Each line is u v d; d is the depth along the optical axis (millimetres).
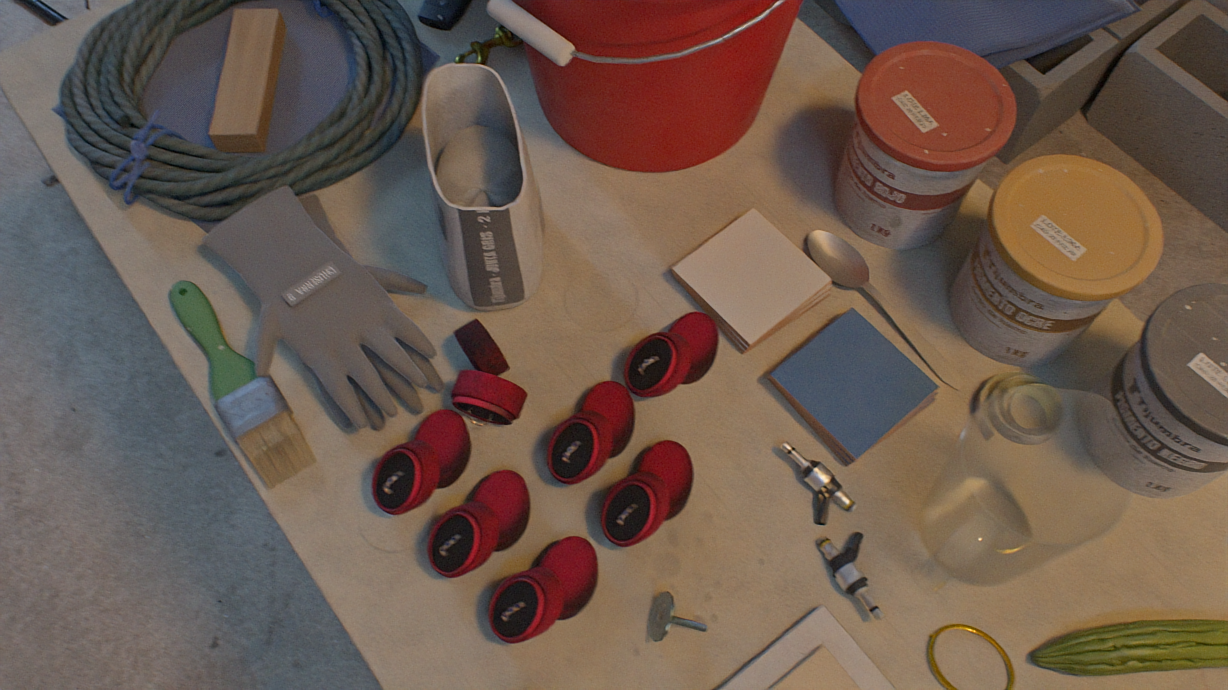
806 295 894
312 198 950
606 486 838
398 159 987
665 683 767
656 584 801
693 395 876
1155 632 752
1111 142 1889
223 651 1456
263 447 837
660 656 776
